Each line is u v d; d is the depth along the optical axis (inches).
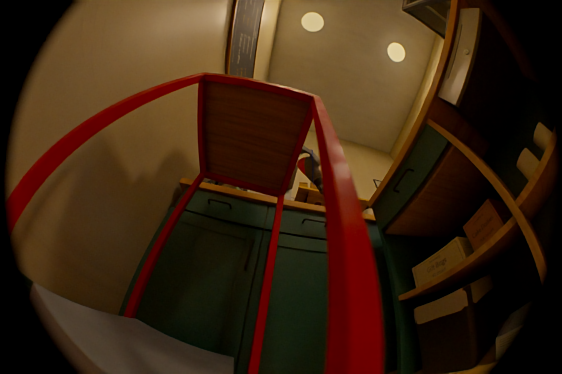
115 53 7.81
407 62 72.39
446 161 13.87
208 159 25.94
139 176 19.00
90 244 9.74
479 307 5.18
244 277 20.55
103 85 8.43
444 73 11.43
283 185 26.74
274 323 16.49
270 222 28.38
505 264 7.38
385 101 96.02
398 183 20.93
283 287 20.52
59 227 5.41
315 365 12.27
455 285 16.02
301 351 13.81
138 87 13.92
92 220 10.45
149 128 18.95
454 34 6.94
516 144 7.61
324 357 13.16
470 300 6.19
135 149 17.09
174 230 23.43
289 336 15.33
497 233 5.41
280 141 22.61
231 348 12.87
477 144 15.69
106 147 11.79
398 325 12.95
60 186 5.79
